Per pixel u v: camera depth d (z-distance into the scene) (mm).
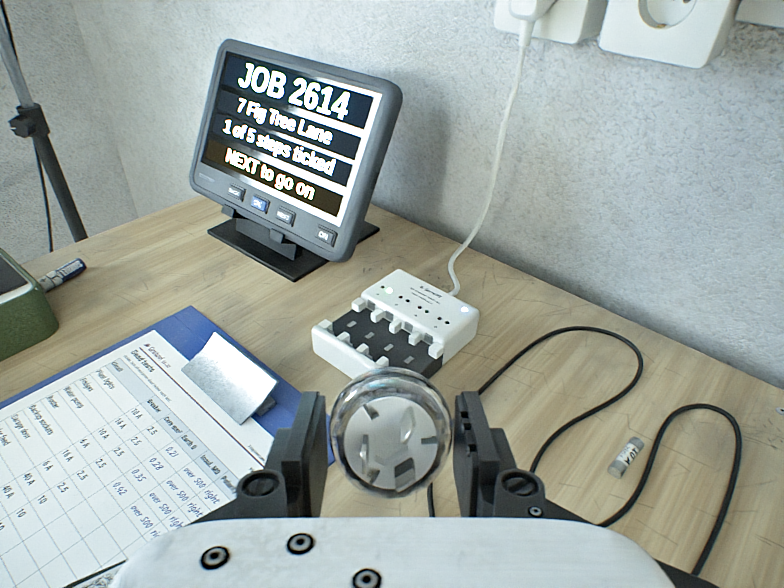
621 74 460
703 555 325
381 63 629
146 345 457
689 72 425
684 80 430
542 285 549
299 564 89
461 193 641
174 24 877
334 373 443
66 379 424
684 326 530
